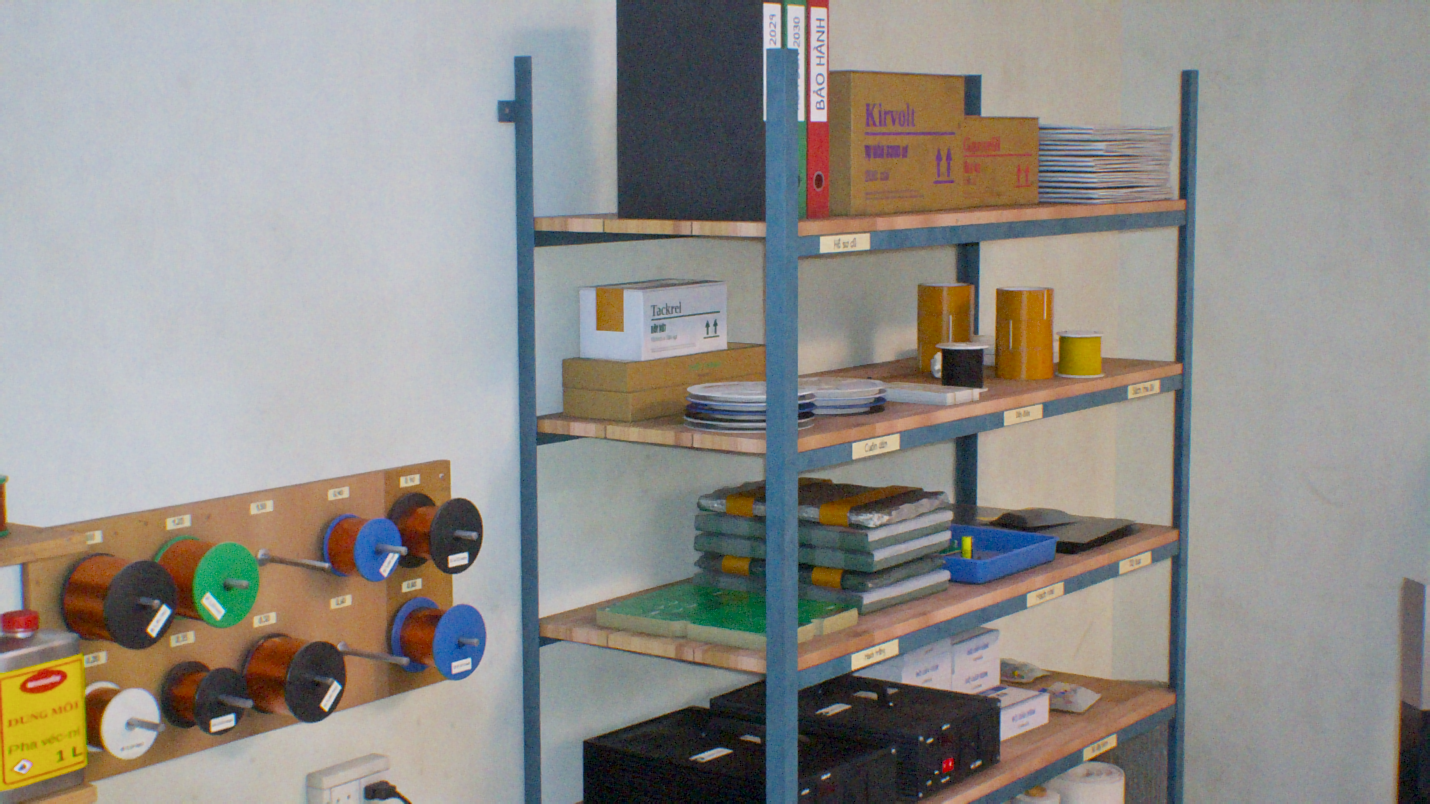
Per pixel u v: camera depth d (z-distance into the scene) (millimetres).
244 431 2731
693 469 3486
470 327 3048
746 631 2999
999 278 4238
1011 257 4271
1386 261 4312
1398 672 4378
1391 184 4291
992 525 3809
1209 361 4546
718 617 3087
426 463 2976
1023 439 4359
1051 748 3570
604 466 3306
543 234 3142
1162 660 4673
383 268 2906
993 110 4176
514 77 3087
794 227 2856
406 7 2907
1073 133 3756
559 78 3164
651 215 3013
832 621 3091
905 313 3969
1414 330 4293
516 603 3165
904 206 3215
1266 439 4491
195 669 2654
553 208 3172
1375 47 4283
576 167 3207
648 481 3395
